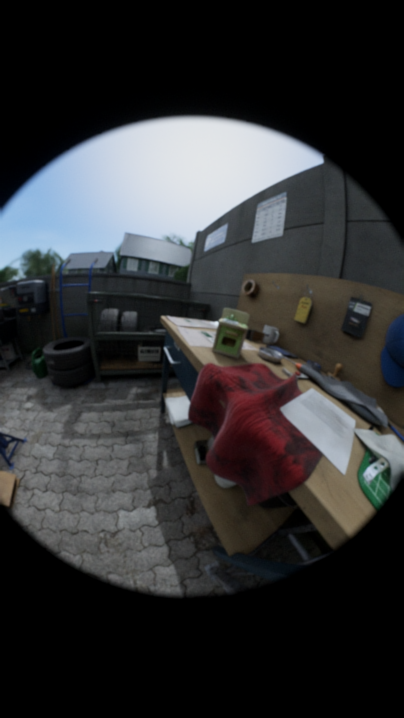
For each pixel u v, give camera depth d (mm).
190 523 392
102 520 297
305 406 197
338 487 58
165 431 958
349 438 117
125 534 272
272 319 674
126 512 381
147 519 377
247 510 340
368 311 219
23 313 891
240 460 166
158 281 1760
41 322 1253
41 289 993
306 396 230
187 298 2053
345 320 310
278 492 96
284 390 199
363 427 134
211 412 267
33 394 791
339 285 315
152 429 948
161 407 1094
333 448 108
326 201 215
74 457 545
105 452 669
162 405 1086
